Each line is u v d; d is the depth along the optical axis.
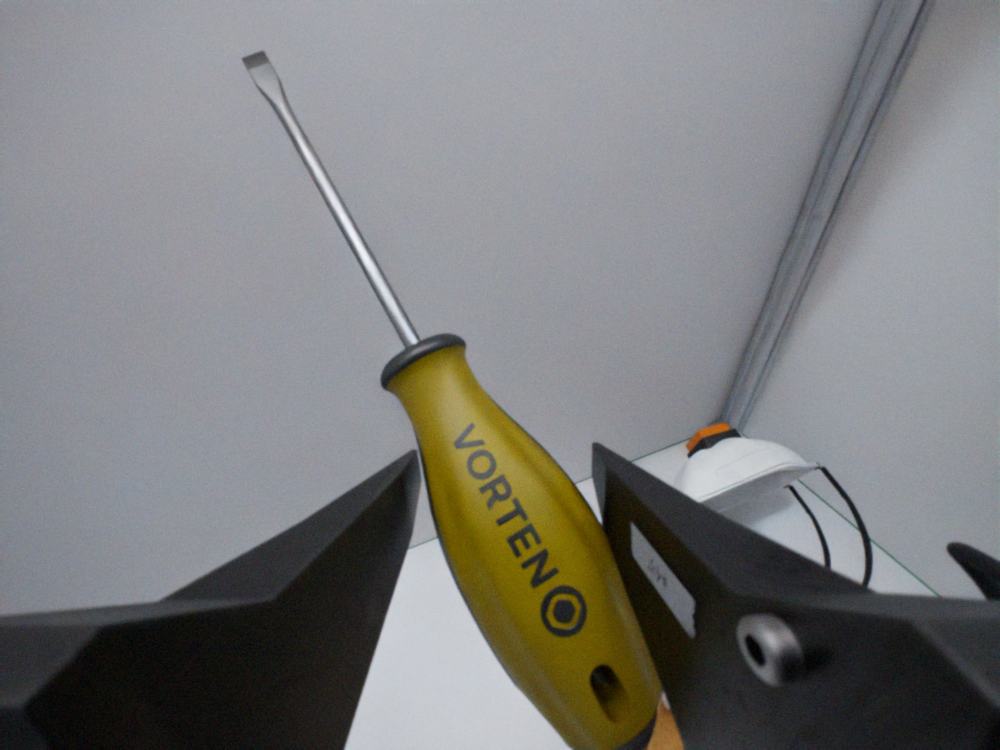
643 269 0.311
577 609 0.080
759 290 0.375
